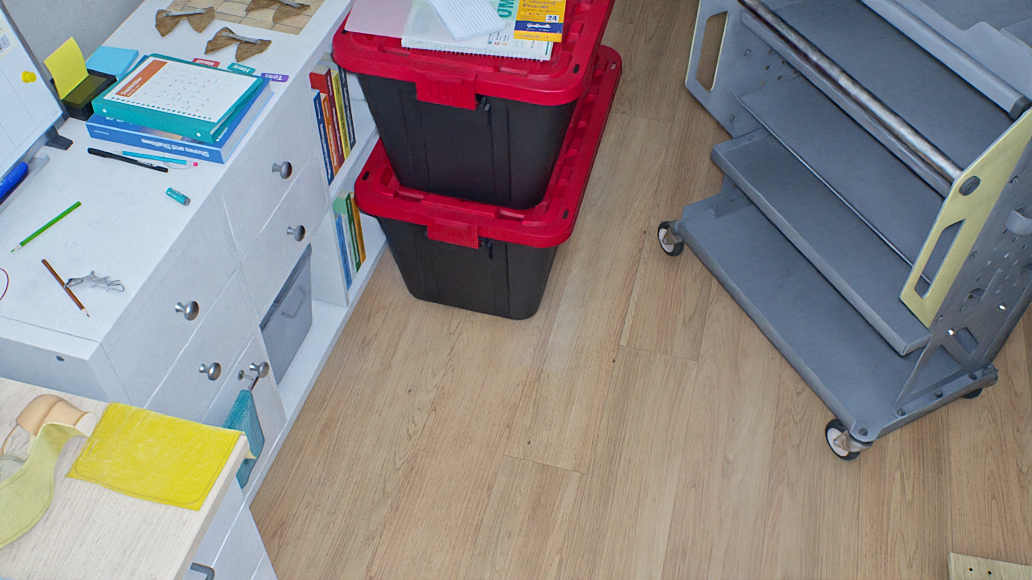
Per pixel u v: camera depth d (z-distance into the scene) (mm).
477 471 2096
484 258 2174
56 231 1517
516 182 2003
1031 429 2190
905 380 2120
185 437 1279
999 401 2239
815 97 2146
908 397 2051
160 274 1490
